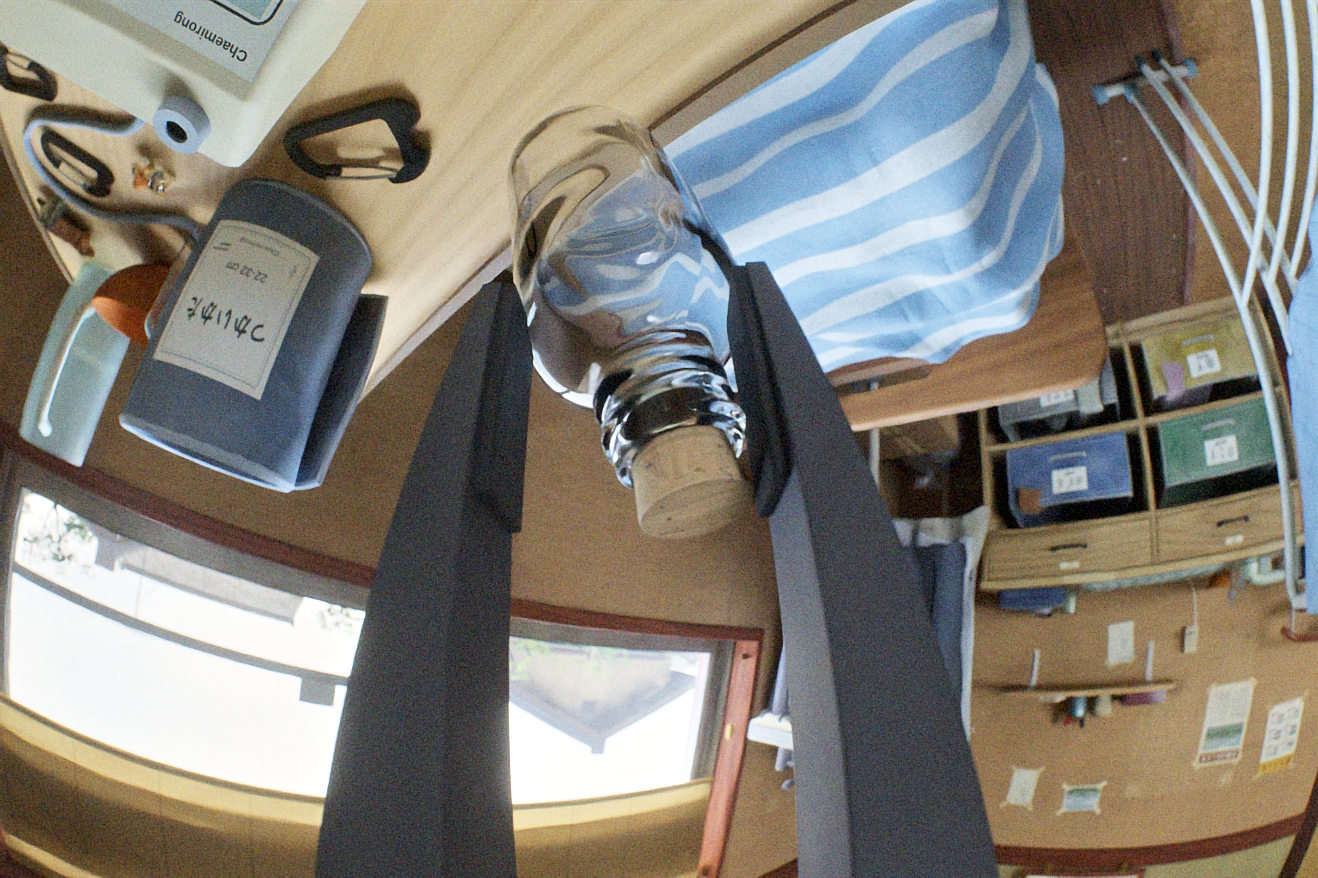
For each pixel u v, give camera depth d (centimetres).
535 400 101.5
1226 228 66.0
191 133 8.5
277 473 20.4
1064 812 102.0
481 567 5.5
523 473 7.0
